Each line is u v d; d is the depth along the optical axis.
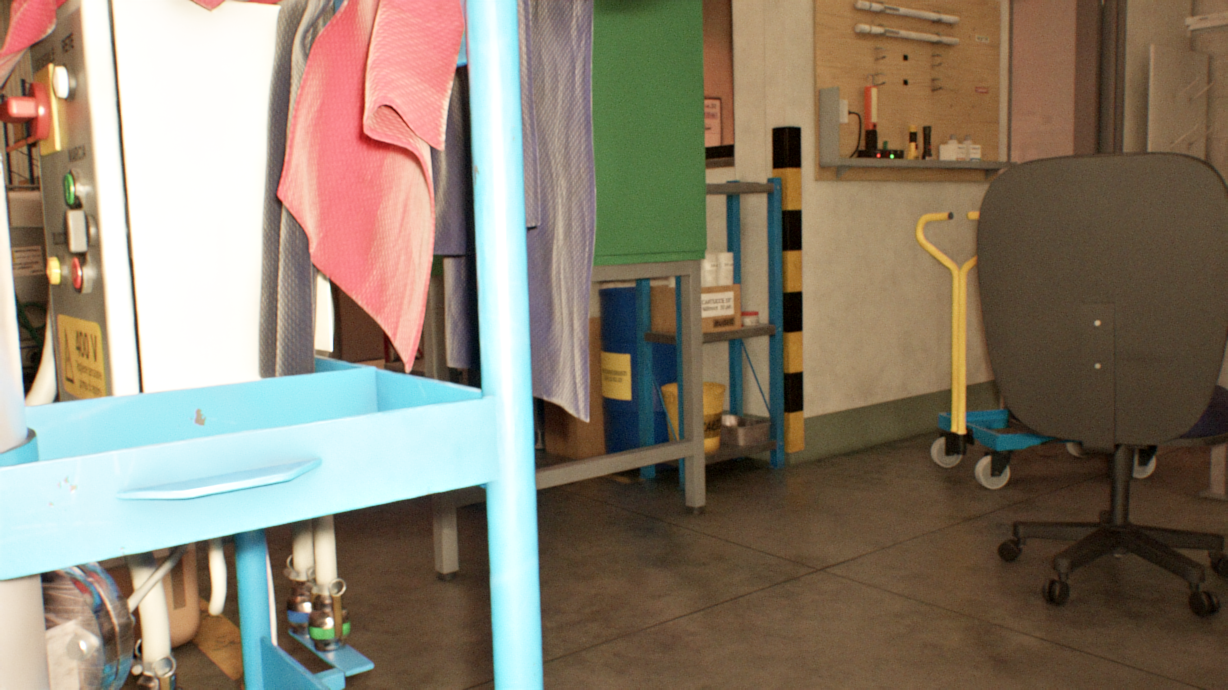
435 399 0.695
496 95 0.593
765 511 3.124
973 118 4.199
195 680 2.053
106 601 0.613
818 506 3.162
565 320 0.929
